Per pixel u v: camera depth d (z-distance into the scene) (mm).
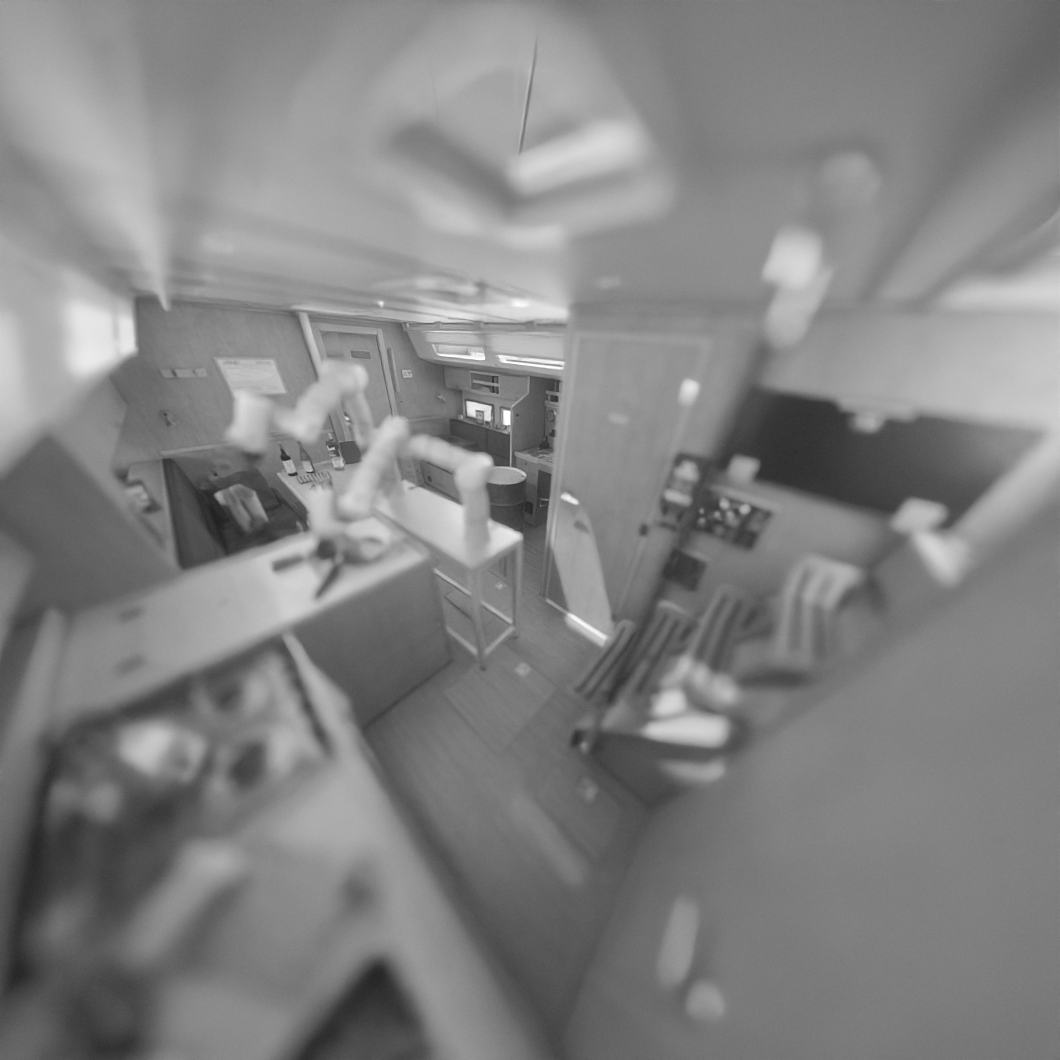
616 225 468
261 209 519
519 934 988
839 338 836
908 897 261
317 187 435
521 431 2994
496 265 792
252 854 533
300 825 575
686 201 379
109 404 1527
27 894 557
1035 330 628
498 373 3171
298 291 1401
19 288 442
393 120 355
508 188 494
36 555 827
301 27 206
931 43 179
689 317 1054
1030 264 541
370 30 201
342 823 584
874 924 275
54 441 781
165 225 613
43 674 738
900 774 334
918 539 820
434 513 1712
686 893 636
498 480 2698
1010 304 631
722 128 269
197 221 585
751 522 1177
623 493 1555
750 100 237
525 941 975
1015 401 683
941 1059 190
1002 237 384
